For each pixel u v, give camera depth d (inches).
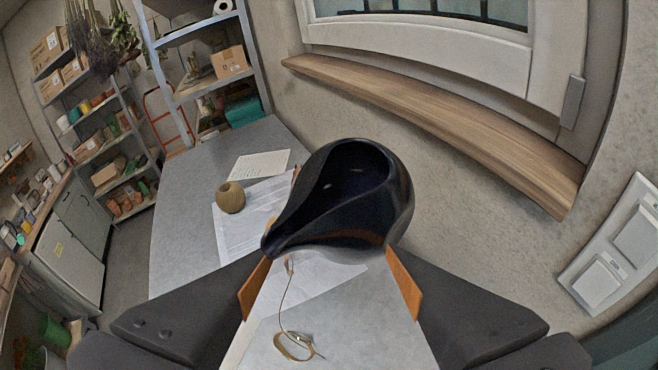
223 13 34.01
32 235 26.28
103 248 62.31
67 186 50.20
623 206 2.80
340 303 16.24
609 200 3.49
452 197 11.95
